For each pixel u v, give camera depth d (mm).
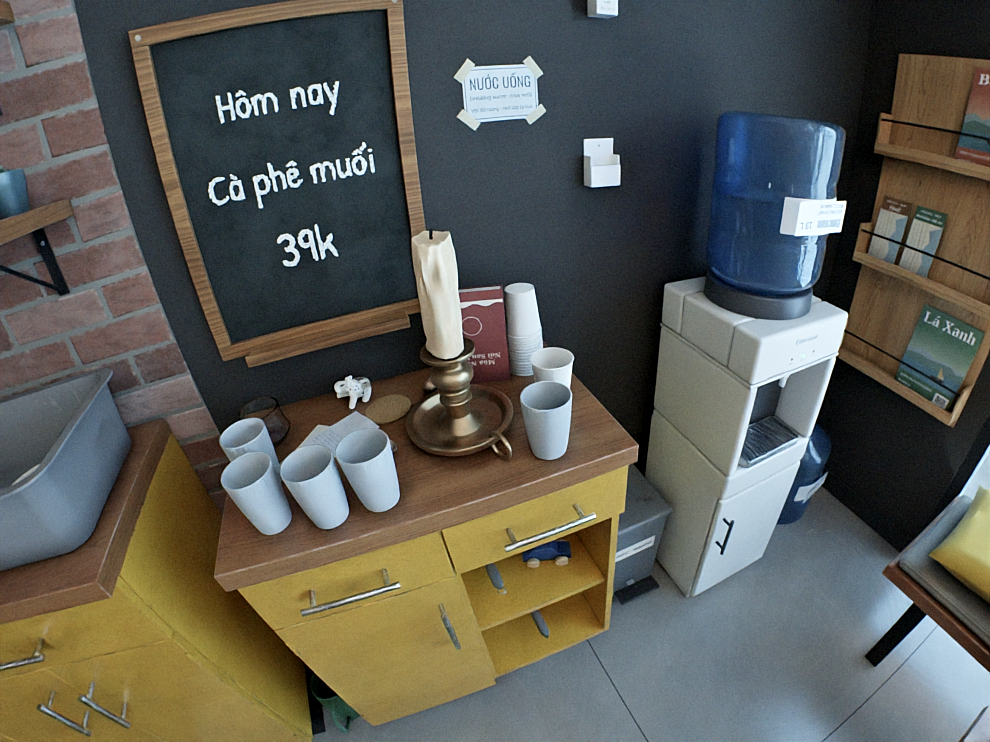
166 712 604
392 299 869
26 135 423
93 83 447
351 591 670
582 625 1193
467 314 848
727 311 954
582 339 1146
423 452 751
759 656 1178
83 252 549
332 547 580
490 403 839
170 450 739
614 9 738
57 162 468
